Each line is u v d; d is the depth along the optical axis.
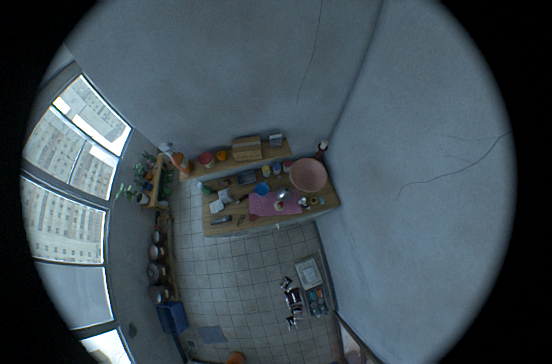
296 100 0.537
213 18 0.197
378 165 0.493
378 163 0.491
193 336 1.033
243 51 0.313
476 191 0.100
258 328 1.129
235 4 0.174
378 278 0.530
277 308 1.239
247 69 0.374
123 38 0.125
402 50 0.190
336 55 0.351
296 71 0.409
